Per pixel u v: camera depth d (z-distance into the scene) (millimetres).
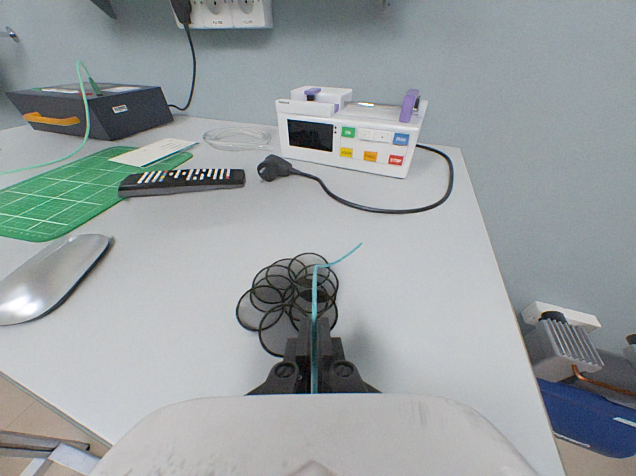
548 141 468
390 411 58
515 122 466
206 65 610
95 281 228
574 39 373
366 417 56
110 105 519
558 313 593
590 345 530
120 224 299
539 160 494
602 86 395
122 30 627
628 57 366
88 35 673
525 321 758
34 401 844
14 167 431
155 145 511
